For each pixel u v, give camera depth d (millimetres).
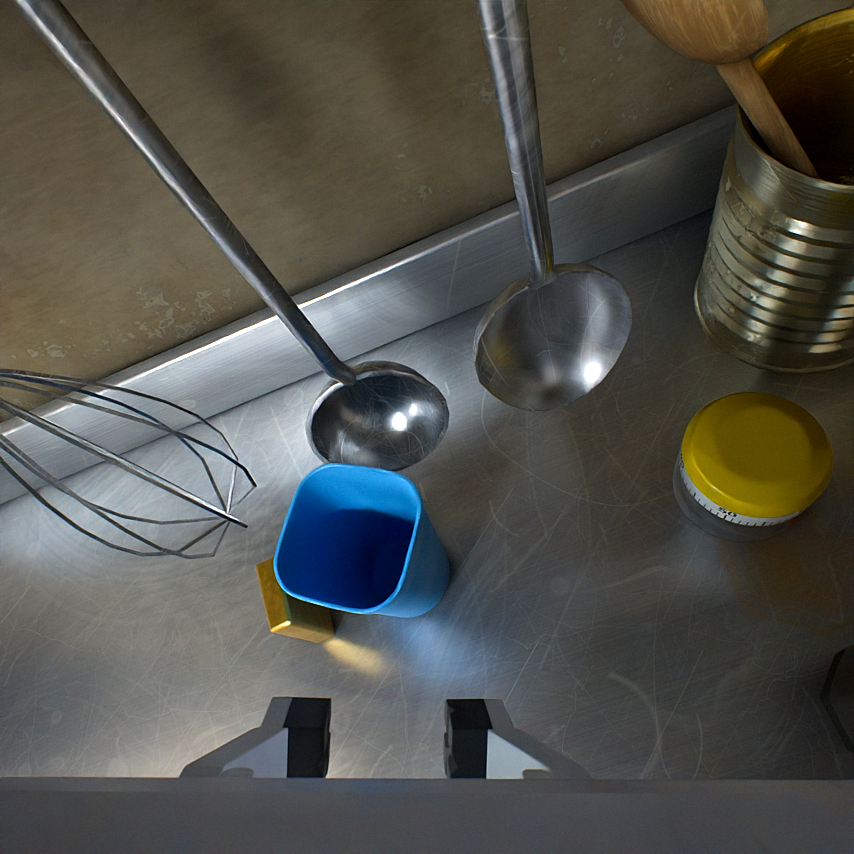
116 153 275
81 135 264
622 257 401
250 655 358
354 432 323
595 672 303
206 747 342
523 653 316
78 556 424
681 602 305
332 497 301
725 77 211
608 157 358
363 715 326
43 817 89
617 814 94
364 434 325
